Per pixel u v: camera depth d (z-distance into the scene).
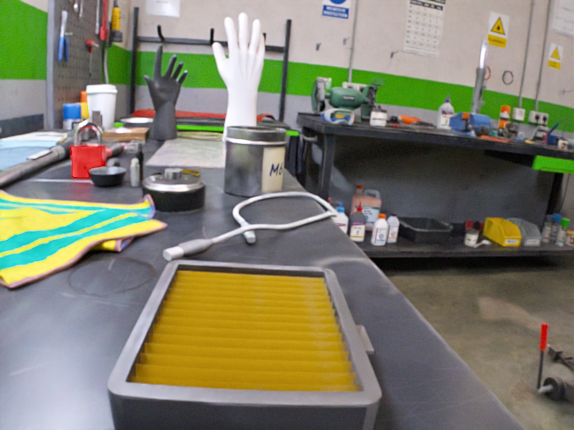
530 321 2.043
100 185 0.509
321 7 2.457
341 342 0.186
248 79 0.968
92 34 1.508
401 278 2.482
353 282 0.303
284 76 2.522
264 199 0.517
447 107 2.665
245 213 0.450
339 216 2.339
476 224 2.894
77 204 0.420
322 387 0.155
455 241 2.636
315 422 0.143
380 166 2.879
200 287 0.229
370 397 0.145
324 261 0.338
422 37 2.642
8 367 0.169
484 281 2.530
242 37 0.940
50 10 1.080
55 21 1.108
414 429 0.163
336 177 2.838
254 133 0.495
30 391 0.158
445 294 2.307
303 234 0.399
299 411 0.140
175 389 0.140
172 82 0.962
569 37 2.864
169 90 0.965
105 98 1.060
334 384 0.164
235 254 0.335
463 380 0.197
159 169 0.648
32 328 0.202
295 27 2.470
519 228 2.730
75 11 1.254
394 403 0.179
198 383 0.150
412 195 3.002
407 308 0.270
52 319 0.214
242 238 0.373
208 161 0.735
